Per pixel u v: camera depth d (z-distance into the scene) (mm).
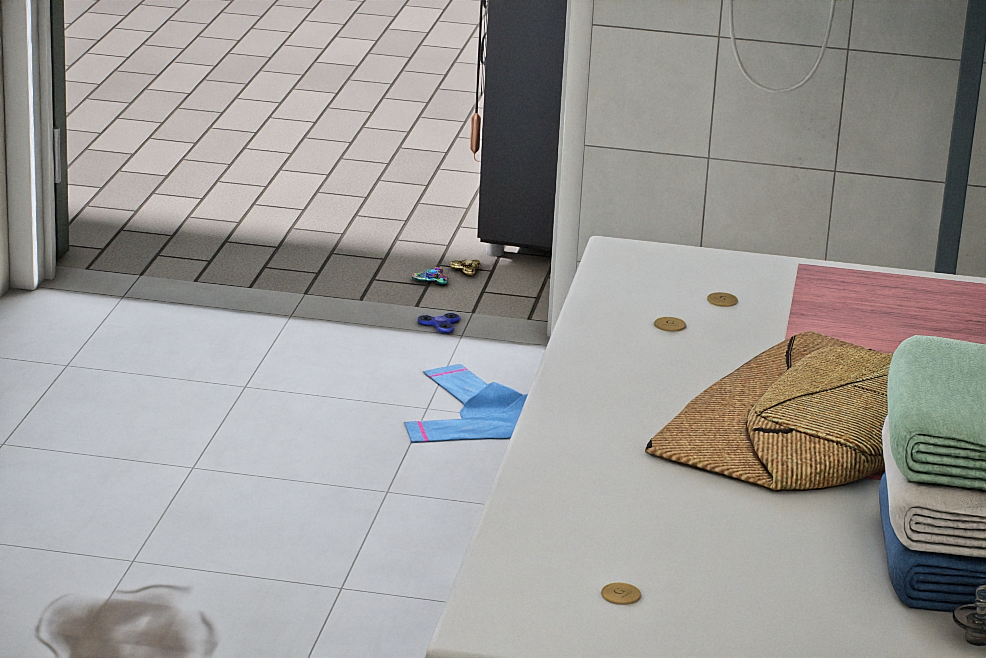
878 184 4000
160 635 3385
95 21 5890
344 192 4944
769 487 1957
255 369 4173
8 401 4018
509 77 4495
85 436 3918
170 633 3391
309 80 5567
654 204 4078
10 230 4388
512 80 4496
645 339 2218
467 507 3763
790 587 1824
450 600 1785
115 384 4095
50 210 4423
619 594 1799
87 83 5476
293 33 5878
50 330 4277
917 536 1776
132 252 4611
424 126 5324
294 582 3534
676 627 1764
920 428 1761
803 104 3971
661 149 4040
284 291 4479
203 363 4185
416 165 5103
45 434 3918
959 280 2378
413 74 5641
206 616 3437
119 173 4981
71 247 4619
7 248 4400
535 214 4585
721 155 4027
